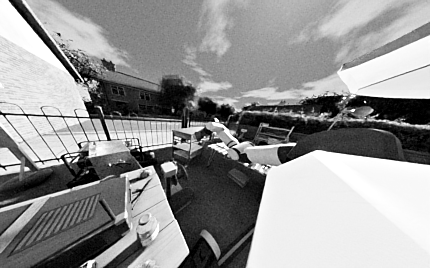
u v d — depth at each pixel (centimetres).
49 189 94.9
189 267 49.3
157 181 58.6
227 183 135.7
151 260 26.8
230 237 74.0
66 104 341.4
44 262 19.6
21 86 204.3
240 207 100.6
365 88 96.1
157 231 31.4
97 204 31.8
